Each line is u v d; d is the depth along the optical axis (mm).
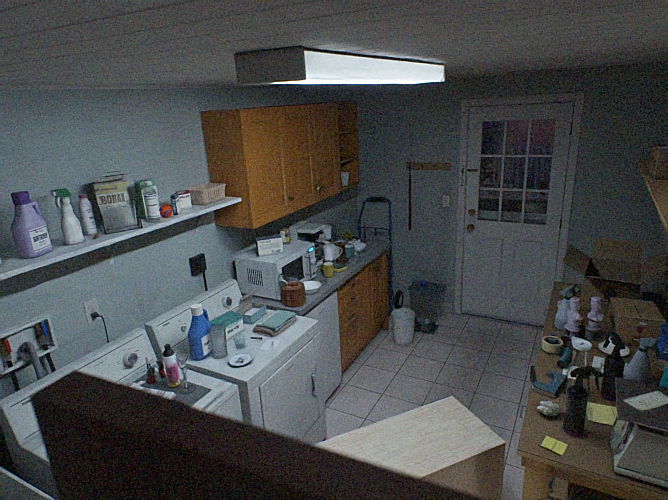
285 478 232
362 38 1021
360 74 1369
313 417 2793
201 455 251
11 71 1343
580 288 3077
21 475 1933
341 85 4286
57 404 302
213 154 2828
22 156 1954
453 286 4626
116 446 283
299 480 230
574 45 1599
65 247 1946
